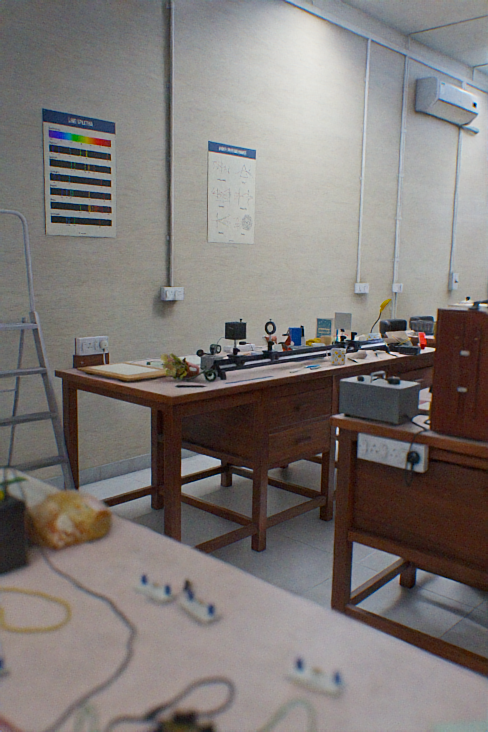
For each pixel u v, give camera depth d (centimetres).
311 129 553.5
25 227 341.0
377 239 645.1
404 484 237.0
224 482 431.1
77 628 117.3
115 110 414.4
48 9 374.7
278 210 535.8
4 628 116.8
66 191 396.2
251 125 502.1
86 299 415.6
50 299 397.5
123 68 414.9
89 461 431.9
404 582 302.1
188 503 370.8
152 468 388.1
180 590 131.5
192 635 115.8
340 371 363.9
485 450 209.9
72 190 399.0
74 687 101.2
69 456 341.2
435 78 647.6
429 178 703.0
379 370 398.9
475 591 299.6
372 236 638.2
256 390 320.0
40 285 391.6
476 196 787.3
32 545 150.7
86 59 395.6
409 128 662.9
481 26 612.9
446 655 230.2
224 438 350.0
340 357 370.3
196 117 462.3
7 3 357.5
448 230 747.2
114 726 92.9
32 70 372.2
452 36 641.3
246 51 489.2
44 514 149.7
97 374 319.9
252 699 99.2
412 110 662.9
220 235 492.1
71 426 339.9
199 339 489.8
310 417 353.5
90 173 406.5
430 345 517.9
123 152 422.3
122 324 437.9
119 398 306.8
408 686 102.9
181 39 444.8
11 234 374.9
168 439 285.0
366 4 566.0
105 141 411.4
